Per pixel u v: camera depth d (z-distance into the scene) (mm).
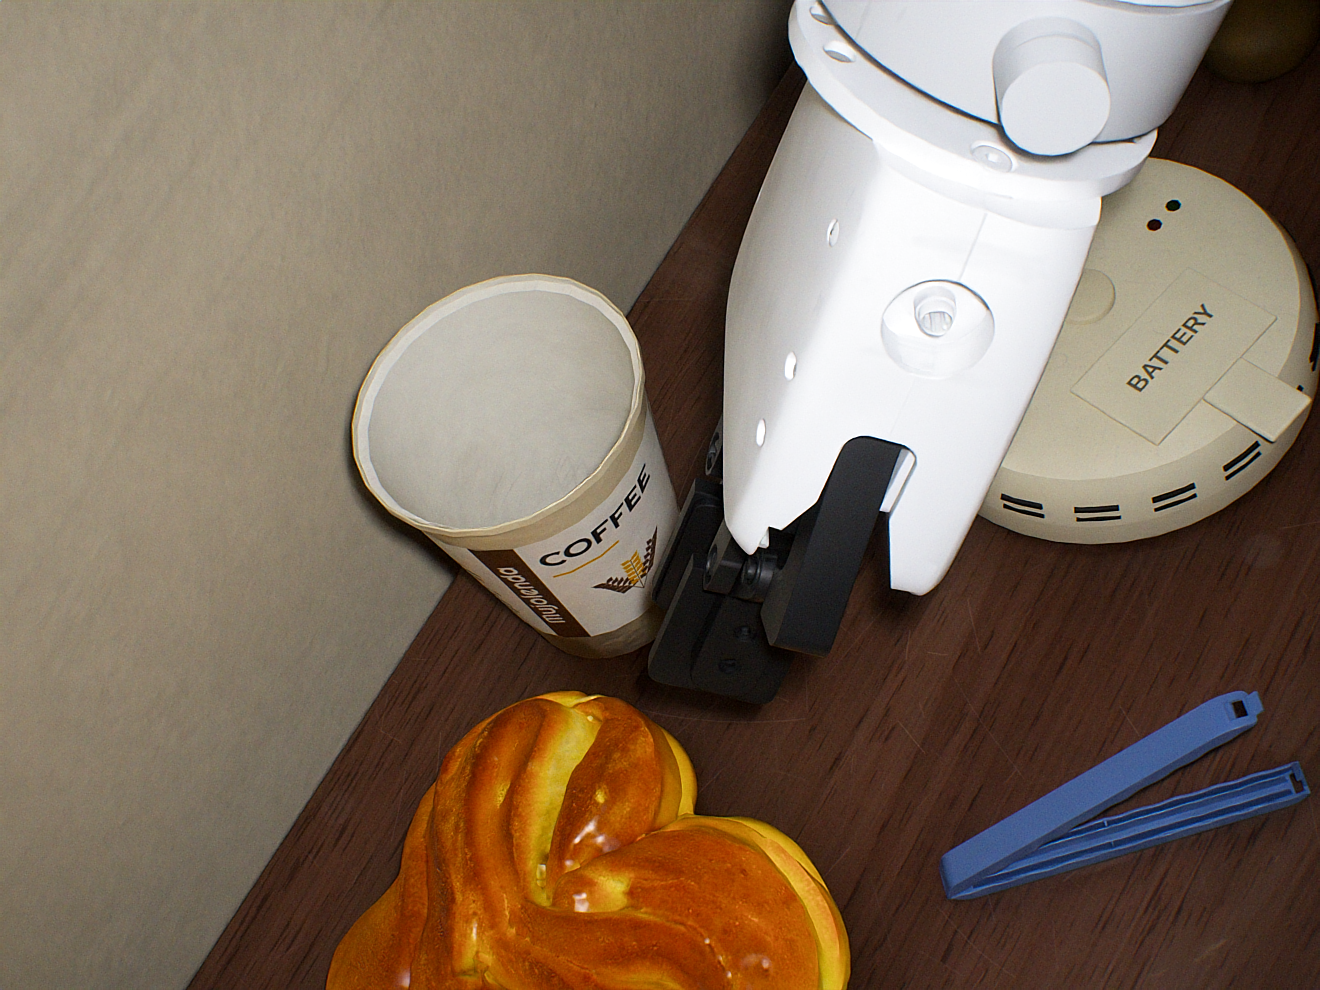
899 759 631
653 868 579
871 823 623
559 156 765
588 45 758
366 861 665
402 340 629
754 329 440
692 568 486
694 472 707
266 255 653
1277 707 606
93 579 634
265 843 748
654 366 735
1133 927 585
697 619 498
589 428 673
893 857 616
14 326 578
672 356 735
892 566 435
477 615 702
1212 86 728
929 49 373
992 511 652
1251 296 636
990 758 623
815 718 646
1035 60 354
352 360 703
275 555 702
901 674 646
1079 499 627
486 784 624
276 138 640
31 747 635
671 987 566
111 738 663
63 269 586
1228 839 590
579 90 762
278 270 659
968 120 393
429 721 685
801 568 431
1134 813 597
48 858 656
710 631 490
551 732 621
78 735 650
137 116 591
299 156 651
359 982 599
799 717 648
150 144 598
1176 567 638
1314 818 586
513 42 722
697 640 501
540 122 749
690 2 804
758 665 498
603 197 797
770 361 423
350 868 665
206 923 734
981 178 385
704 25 817
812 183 414
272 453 684
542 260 776
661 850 583
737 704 656
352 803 678
